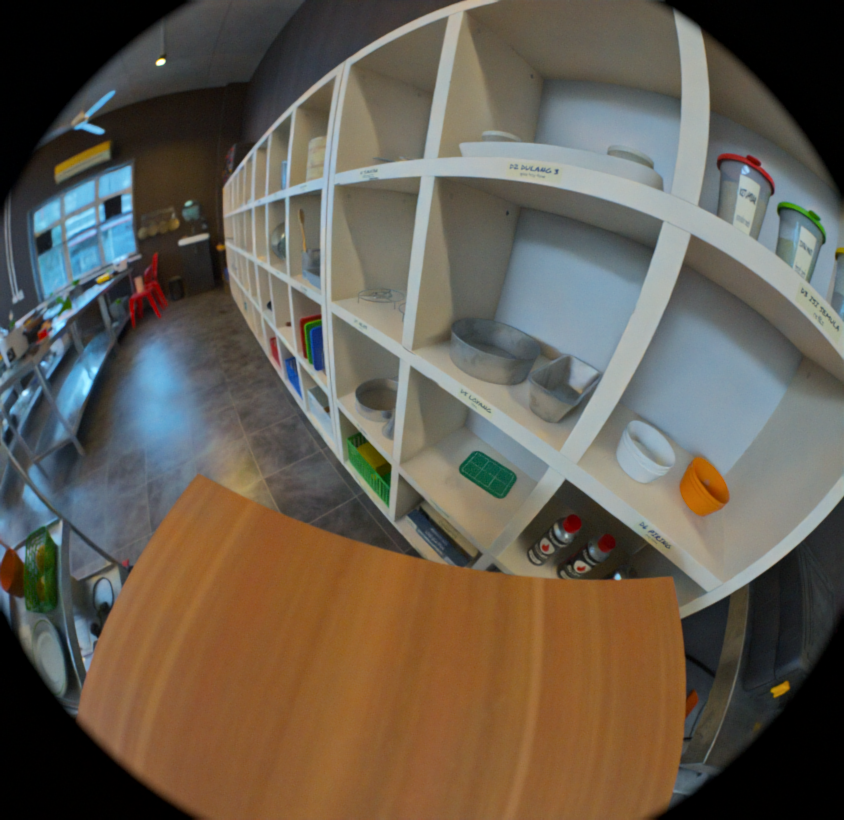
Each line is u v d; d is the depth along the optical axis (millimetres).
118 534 668
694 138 89
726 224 118
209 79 1026
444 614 187
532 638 171
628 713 92
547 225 527
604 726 89
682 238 168
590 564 496
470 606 194
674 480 372
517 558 633
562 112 336
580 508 743
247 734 71
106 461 909
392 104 476
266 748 67
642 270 412
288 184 768
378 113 479
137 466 981
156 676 72
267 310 1704
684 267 337
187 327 2325
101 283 1625
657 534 293
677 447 453
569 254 522
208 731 57
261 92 1338
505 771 72
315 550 215
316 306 1203
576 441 371
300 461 1284
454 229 467
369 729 103
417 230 444
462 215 457
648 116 209
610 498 349
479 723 112
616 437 451
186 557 171
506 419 461
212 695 86
